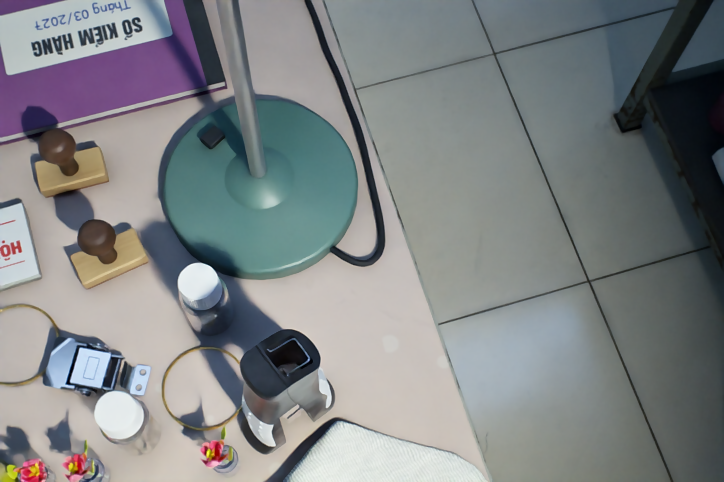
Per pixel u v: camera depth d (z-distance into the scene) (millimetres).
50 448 788
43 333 823
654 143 1884
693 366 1722
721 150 1628
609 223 1821
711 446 1670
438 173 1855
